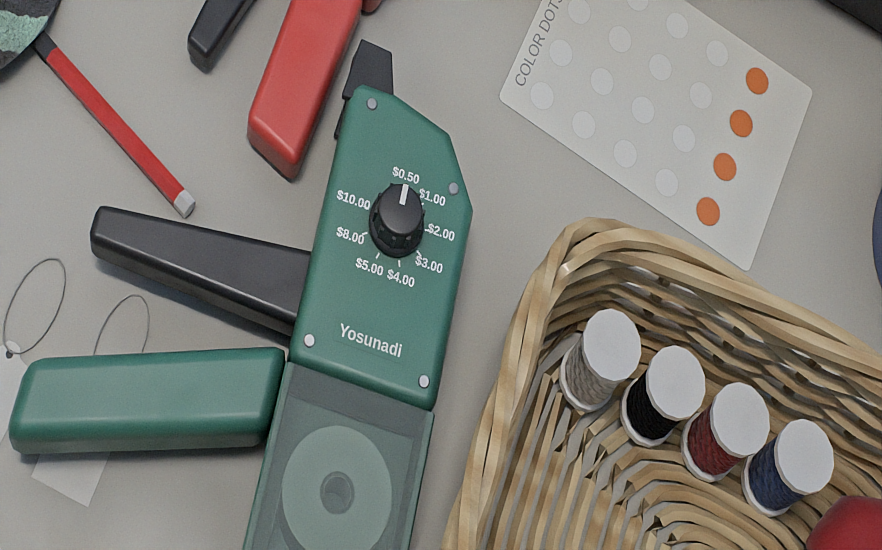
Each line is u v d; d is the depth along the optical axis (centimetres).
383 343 59.5
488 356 64.8
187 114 65.5
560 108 69.2
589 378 61.3
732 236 68.8
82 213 63.2
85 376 57.5
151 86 65.6
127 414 57.3
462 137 67.8
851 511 61.7
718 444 60.9
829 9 73.8
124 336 61.9
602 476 64.1
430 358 59.7
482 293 65.6
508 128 68.4
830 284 69.1
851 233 70.1
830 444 61.1
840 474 65.7
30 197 63.0
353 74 63.1
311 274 60.0
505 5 70.3
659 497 63.7
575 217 67.6
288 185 65.4
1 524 58.7
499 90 68.9
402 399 59.2
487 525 62.4
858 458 65.9
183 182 64.5
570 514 63.3
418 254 61.0
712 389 65.7
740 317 61.6
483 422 56.8
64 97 64.7
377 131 62.4
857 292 69.2
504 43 69.7
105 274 62.6
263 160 65.5
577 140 68.8
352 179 61.5
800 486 60.3
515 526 62.1
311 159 66.0
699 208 68.9
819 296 68.8
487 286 65.8
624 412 64.0
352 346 59.3
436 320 60.3
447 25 69.4
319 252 60.3
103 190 63.7
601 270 61.4
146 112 65.2
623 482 64.2
